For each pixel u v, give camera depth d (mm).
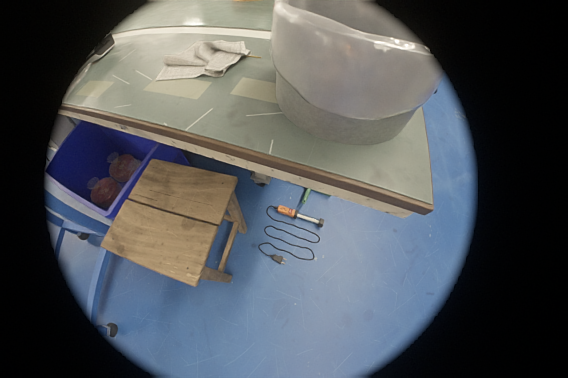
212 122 260
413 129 243
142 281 846
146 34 458
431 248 857
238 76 313
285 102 245
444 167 1085
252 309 783
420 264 826
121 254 444
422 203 192
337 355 678
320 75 176
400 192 198
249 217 985
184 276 418
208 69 317
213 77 315
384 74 149
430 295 751
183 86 307
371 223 941
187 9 564
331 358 674
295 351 697
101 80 349
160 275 859
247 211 1001
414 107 181
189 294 818
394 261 845
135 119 277
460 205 954
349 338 707
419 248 863
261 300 799
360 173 211
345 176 211
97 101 310
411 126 245
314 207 997
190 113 272
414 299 754
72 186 908
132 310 782
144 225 480
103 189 1019
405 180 205
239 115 264
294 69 185
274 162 229
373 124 200
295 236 924
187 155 1201
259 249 899
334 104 192
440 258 828
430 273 800
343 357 672
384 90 151
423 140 233
